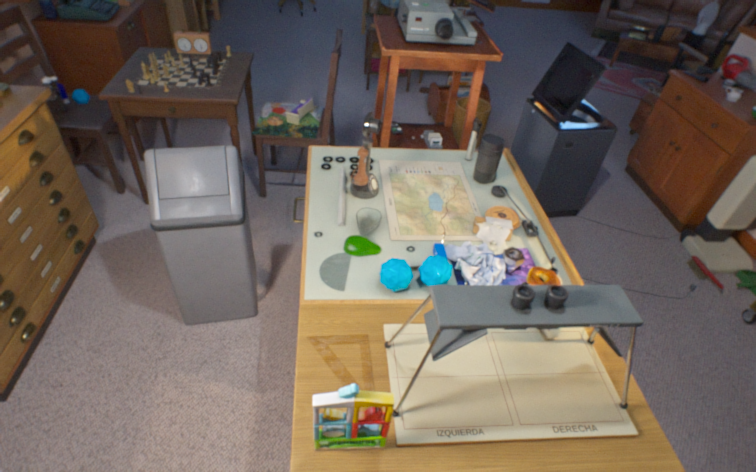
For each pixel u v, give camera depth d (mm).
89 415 1825
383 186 1576
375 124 1363
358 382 1014
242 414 1876
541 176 2746
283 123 2776
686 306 2526
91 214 2412
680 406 2058
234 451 1764
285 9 6018
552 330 1104
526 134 2854
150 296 2295
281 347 2131
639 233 2987
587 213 3109
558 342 1122
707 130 2773
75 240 2259
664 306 2513
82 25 3039
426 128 2265
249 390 1958
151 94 2357
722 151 2668
